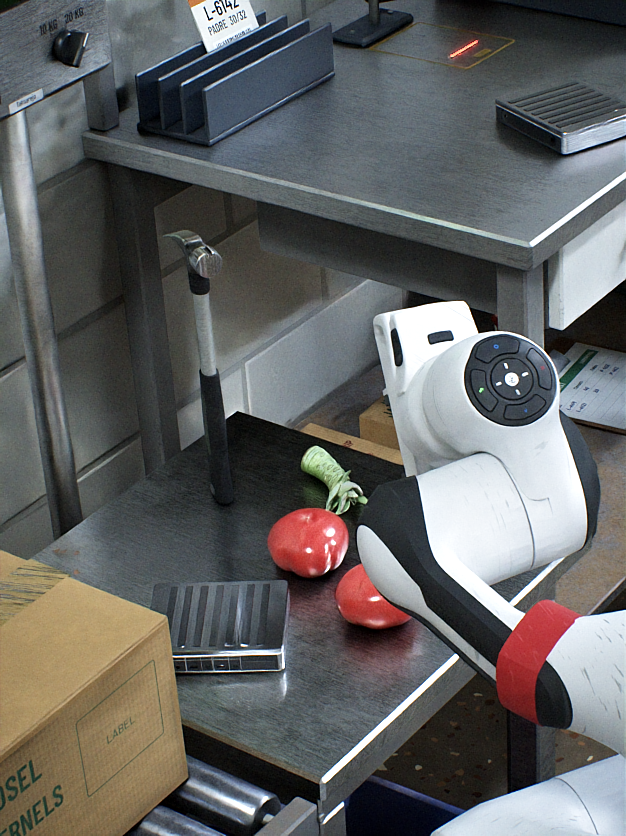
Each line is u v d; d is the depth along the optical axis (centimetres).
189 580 224.9
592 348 327.1
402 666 209.4
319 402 325.7
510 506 153.3
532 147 248.1
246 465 244.3
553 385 152.1
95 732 182.0
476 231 229.7
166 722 190.8
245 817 192.7
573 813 159.9
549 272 236.8
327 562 221.2
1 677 180.5
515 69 270.1
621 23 280.6
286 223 258.3
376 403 307.9
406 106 261.5
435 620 150.3
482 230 229.4
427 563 149.8
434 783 287.0
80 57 215.7
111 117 261.2
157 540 232.0
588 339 330.5
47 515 279.3
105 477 287.3
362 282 327.2
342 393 321.1
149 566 227.7
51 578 193.0
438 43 280.0
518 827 158.2
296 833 191.5
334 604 219.4
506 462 154.1
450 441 157.8
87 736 181.2
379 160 247.6
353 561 226.0
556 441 153.3
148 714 188.1
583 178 239.6
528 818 158.7
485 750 292.4
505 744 293.2
